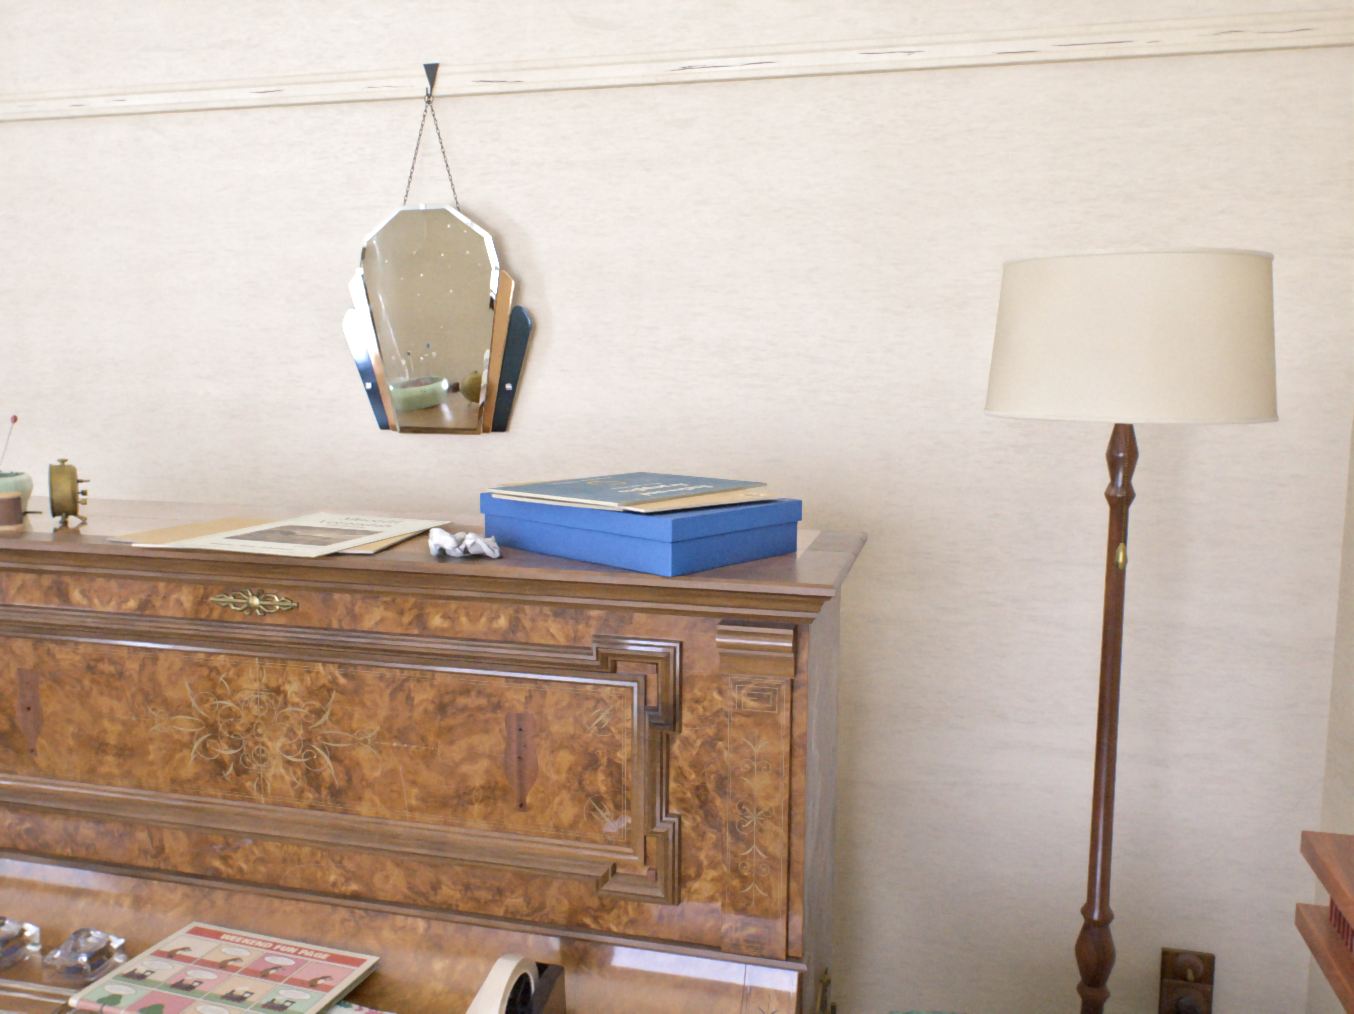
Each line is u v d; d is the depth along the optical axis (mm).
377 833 1444
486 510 1465
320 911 1478
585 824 1378
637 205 2106
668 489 1422
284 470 2362
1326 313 1839
